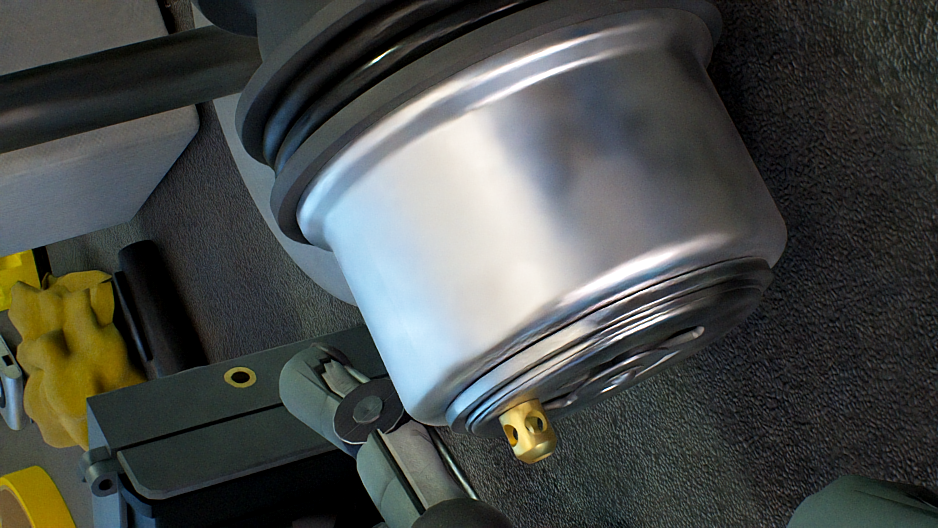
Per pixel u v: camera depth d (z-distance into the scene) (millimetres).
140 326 642
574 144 300
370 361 510
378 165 309
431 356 307
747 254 313
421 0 302
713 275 305
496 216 299
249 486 475
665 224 298
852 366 343
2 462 972
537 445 312
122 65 458
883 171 321
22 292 733
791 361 359
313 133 309
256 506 481
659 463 410
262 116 330
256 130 335
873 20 313
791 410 363
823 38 326
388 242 311
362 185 313
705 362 384
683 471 403
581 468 441
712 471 393
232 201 586
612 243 295
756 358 369
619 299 300
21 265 782
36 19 563
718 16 333
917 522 138
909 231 320
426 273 305
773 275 357
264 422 486
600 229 296
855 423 347
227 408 489
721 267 307
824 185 336
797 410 361
